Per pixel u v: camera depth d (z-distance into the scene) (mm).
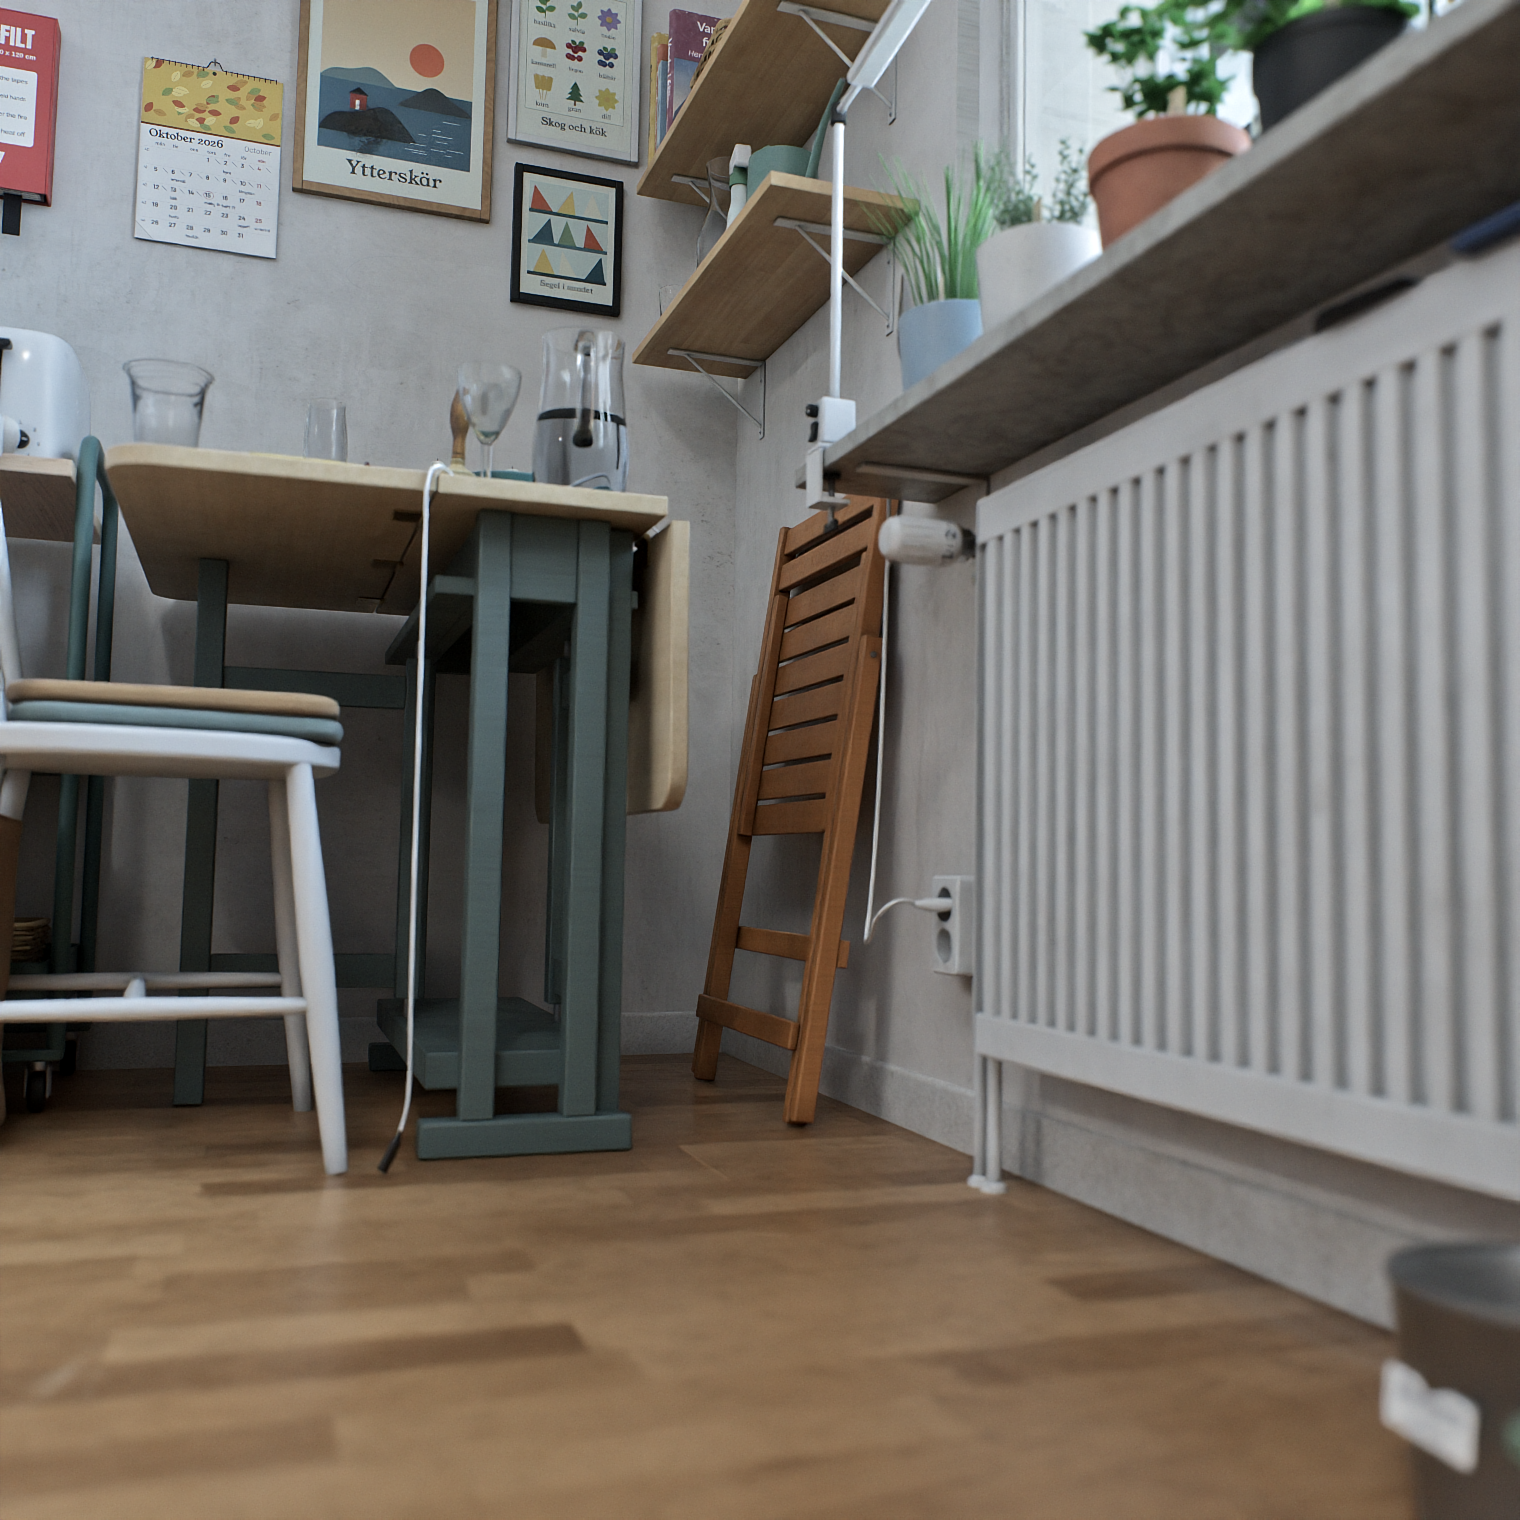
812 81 2114
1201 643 1107
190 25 2300
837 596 2010
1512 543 835
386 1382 885
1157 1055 1136
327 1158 1466
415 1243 1207
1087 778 1252
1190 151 1138
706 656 2526
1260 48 996
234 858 2241
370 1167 1501
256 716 1506
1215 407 1101
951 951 1642
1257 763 1039
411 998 1482
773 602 2221
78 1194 1359
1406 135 882
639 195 2539
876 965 1905
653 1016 2443
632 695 1775
